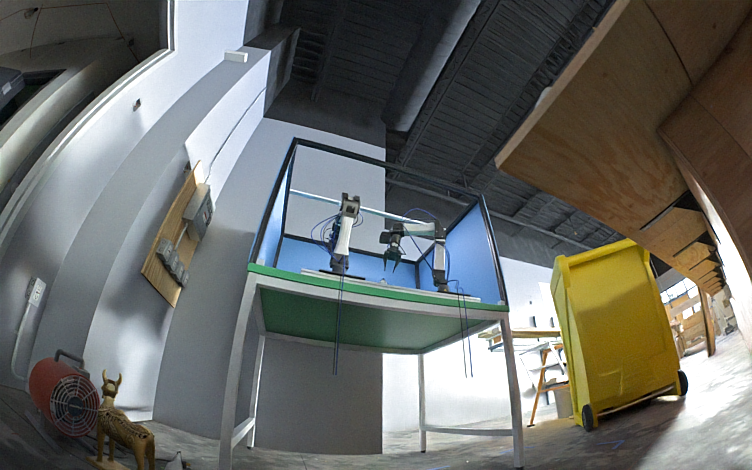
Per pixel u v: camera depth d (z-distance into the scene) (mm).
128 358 911
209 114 1527
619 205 734
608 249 1563
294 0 2688
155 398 1155
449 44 2521
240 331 809
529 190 5736
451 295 1245
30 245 429
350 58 3516
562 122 512
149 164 1130
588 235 7214
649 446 511
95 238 801
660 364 1053
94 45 1165
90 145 737
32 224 435
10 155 503
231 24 1742
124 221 921
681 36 247
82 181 739
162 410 1136
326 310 1252
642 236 893
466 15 2219
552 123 519
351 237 2522
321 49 3364
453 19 2247
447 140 4746
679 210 729
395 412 3229
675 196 664
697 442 303
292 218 2388
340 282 994
